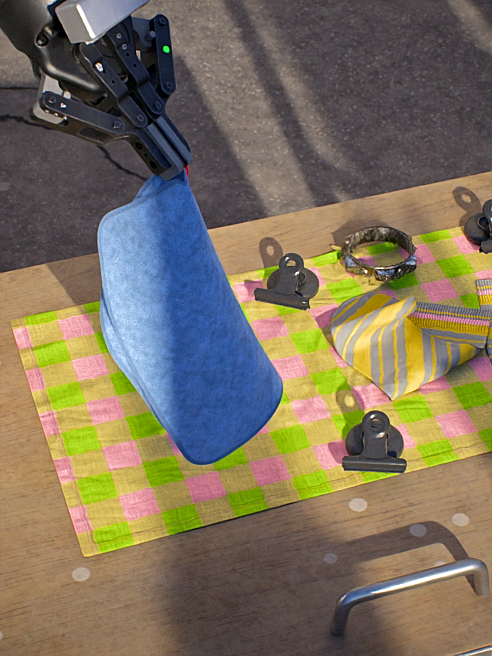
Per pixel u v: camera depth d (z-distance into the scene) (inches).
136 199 44.83
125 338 46.13
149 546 51.21
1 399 56.32
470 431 54.77
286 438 54.65
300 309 58.99
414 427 54.95
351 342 57.58
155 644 48.34
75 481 53.31
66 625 48.92
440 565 48.46
